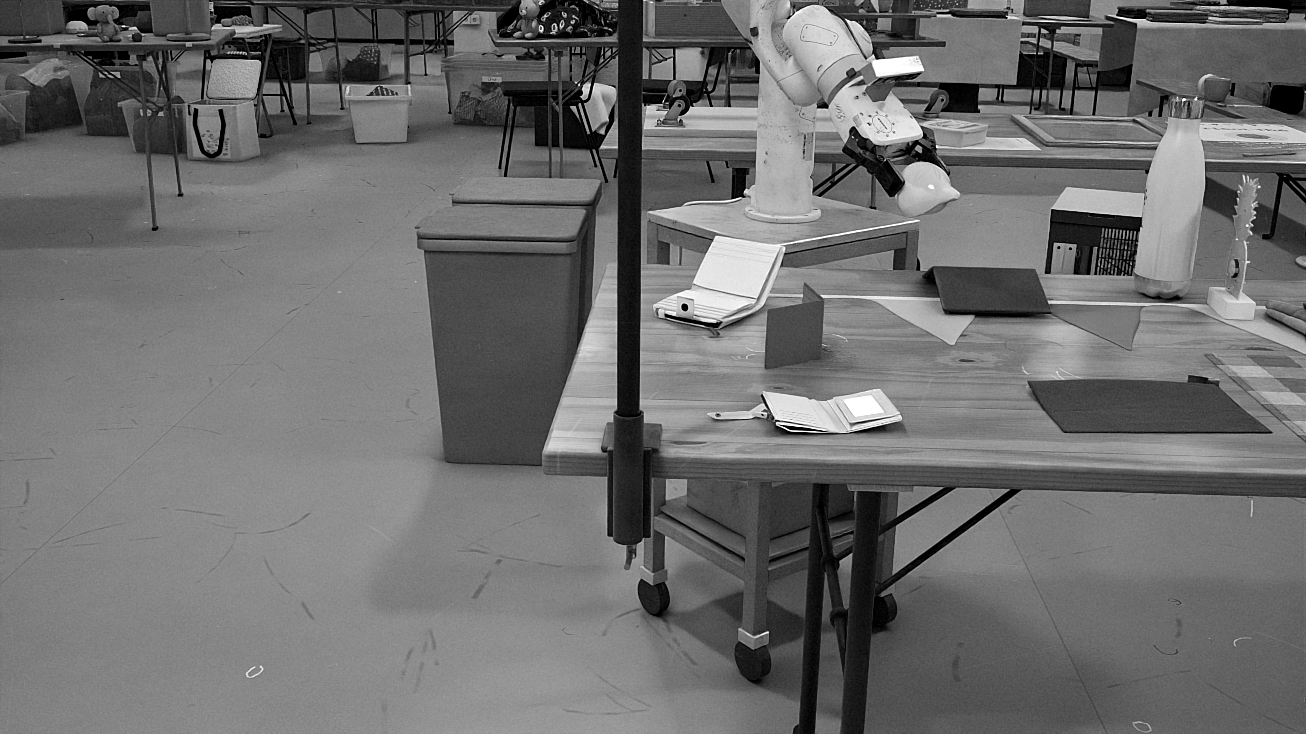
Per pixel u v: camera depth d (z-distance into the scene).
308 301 4.402
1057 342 1.496
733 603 2.456
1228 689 2.191
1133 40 7.963
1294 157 2.800
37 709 2.092
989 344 1.485
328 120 8.545
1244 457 1.170
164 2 5.459
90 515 2.785
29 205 5.857
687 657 2.271
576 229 2.923
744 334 1.510
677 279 1.745
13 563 2.570
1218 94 6.199
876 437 1.206
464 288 2.925
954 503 2.900
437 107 9.228
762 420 1.245
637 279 1.088
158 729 2.045
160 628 2.340
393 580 2.526
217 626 2.350
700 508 2.309
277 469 3.035
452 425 3.048
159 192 6.174
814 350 1.418
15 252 5.013
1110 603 2.472
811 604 1.856
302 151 7.350
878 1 7.773
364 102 7.547
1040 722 2.094
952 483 1.159
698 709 2.119
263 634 2.326
